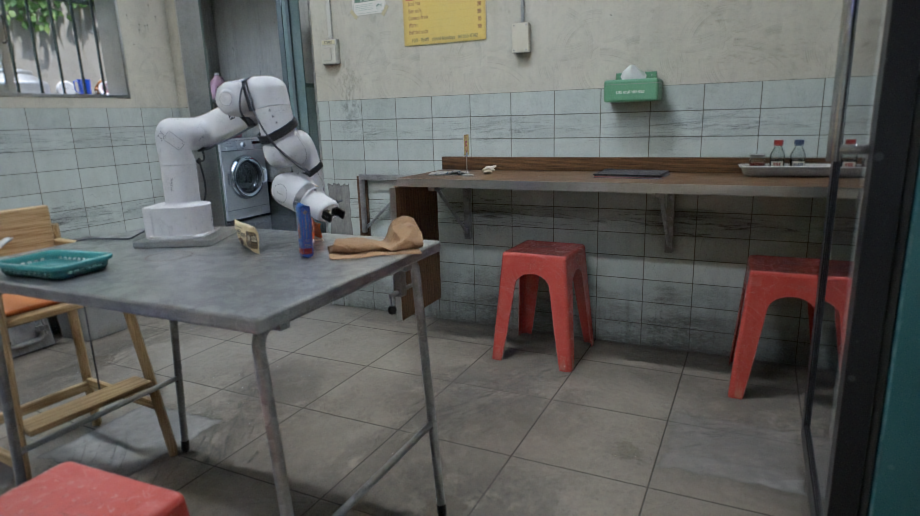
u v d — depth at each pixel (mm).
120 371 2524
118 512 872
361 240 1314
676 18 2301
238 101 1350
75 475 967
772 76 2206
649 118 2423
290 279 1105
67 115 2980
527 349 2633
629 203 2532
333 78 3034
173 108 3514
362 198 3074
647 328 2617
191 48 3487
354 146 3069
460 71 2730
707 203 2399
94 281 1131
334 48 2946
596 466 1748
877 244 990
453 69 2743
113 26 3183
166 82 3460
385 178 2987
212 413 2135
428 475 1728
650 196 2489
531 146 2663
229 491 1680
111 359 2657
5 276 1189
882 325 1013
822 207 2229
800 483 1641
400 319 2658
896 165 956
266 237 1512
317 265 1206
